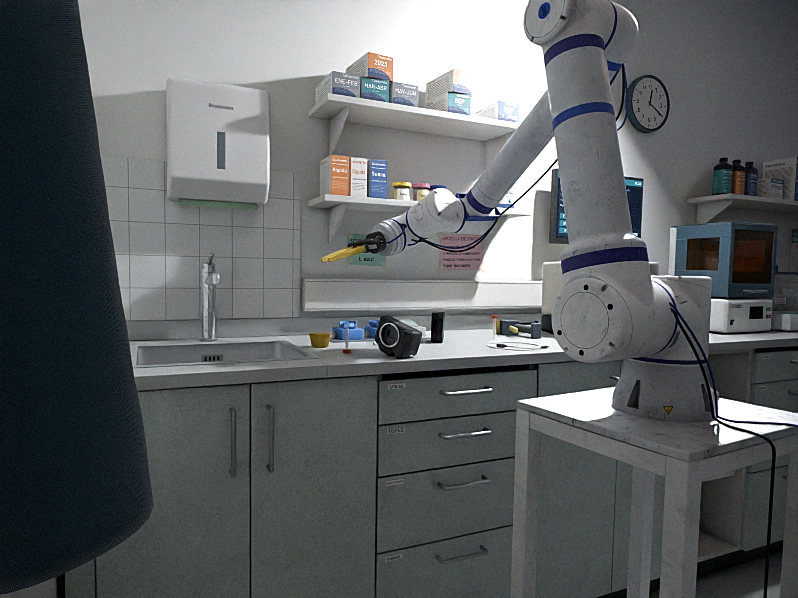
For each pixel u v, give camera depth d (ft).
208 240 5.678
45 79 1.518
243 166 5.363
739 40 8.920
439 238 6.832
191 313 5.656
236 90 5.290
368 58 5.594
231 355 5.388
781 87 9.447
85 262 1.614
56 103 1.541
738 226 6.886
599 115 3.365
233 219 5.768
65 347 1.593
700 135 8.686
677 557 2.934
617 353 3.164
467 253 7.014
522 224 7.360
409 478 4.646
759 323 7.188
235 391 3.992
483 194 4.837
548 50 3.553
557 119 3.504
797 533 3.645
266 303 5.971
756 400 6.560
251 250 5.867
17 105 1.476
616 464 5.667
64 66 1.571
